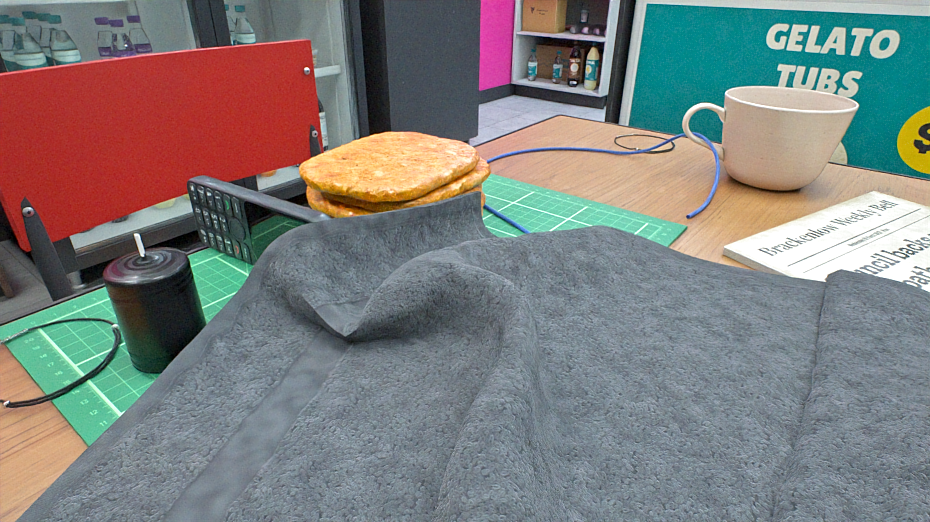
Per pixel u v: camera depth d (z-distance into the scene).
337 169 0.351
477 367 0.241
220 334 0.258
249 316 0.272
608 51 3.696
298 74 0.759
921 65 1.224
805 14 1.323
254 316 0.273
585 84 3.915
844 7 1.272
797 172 0.446
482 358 0.242
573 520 0.181
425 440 0.212
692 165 0.529
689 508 0.189
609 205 0.433
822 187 0.478
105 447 0.208
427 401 0.231
